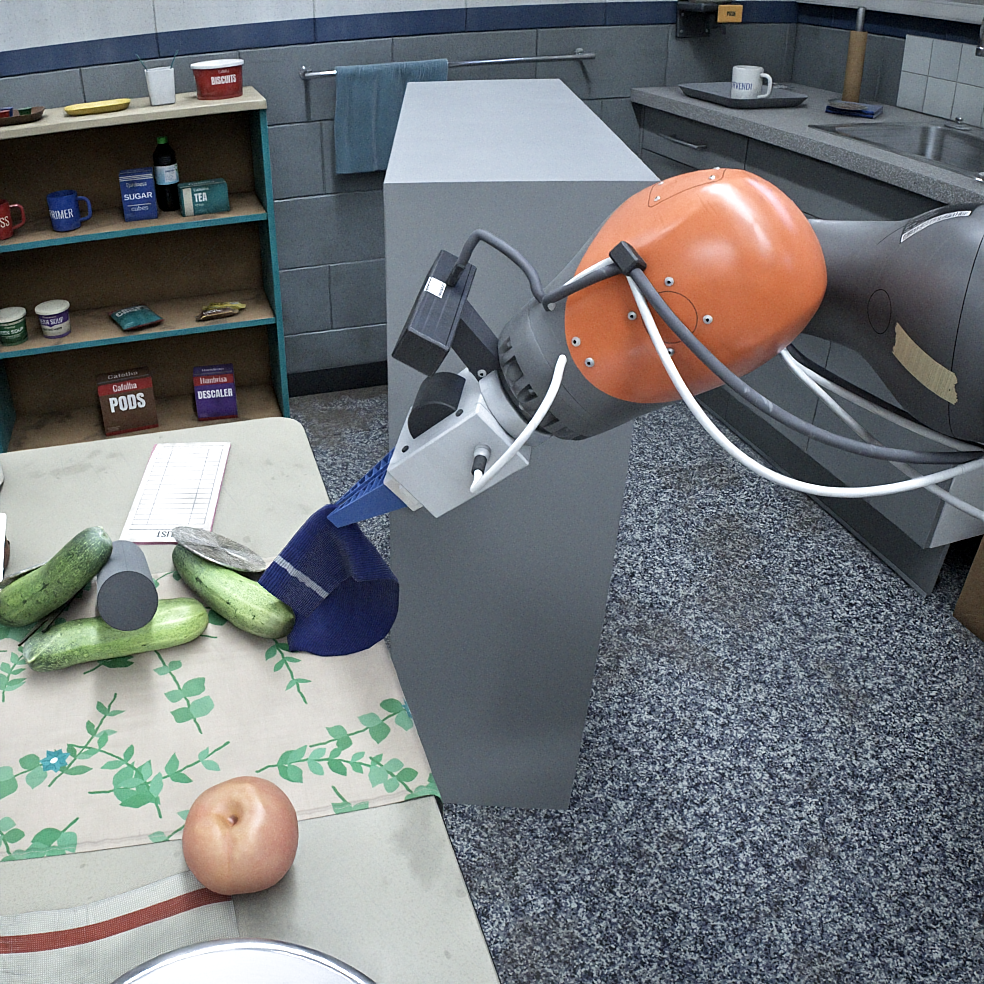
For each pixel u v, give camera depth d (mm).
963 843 1177
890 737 1391
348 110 2327
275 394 2668
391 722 675
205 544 848
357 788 623
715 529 1993
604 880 1240
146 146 2360
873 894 1137
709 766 1403
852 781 1325
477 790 1377
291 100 2373
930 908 1096
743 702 1519
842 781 1329
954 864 1149
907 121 1926
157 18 2225
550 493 1085
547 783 1341
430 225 953
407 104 1429
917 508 1626
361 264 2624
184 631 754
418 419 606
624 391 501
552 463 1065
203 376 2484
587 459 1053
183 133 2358
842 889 1155
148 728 690
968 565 1759
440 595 1195
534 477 1079
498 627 1203
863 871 1174
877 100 2184
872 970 1034
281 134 2413
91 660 749
